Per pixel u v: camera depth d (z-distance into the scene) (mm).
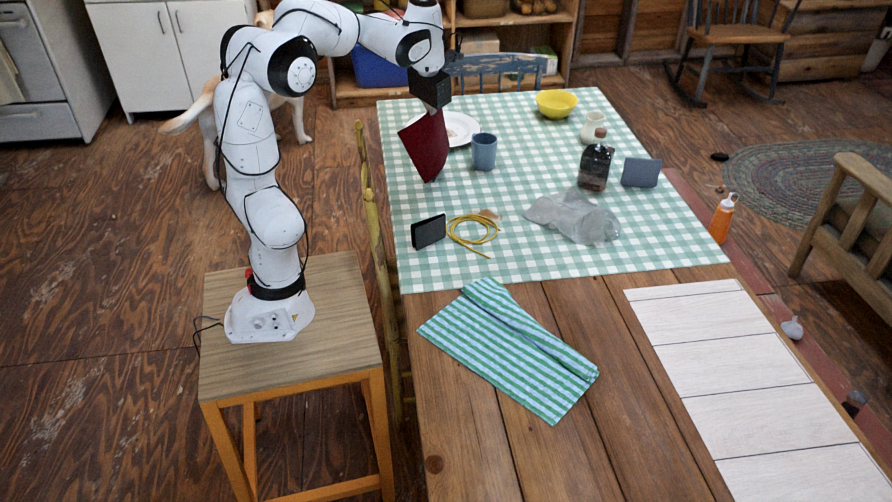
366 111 3900
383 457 1734
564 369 1346
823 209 2482
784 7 3894
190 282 2674
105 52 3458
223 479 1970
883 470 1177
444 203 1834
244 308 1517
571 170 1977
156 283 2668
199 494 1931
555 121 2229
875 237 2302
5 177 3283
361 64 3794
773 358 1382
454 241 1696
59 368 2312
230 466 1583
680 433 1234
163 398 2208
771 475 1164
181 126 2726
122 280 2682
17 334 2441
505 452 1198
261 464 2010
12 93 3217
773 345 1411
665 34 4506
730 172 3362
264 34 1216
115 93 3950
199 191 3206
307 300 1579
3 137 3427
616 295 1537
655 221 1770
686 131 3719
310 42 1228
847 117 3857
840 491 1142
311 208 3097
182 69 3574
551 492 1136
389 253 2830
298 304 1540
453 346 1400
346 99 3896
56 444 2067
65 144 3560
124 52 3471
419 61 1603
